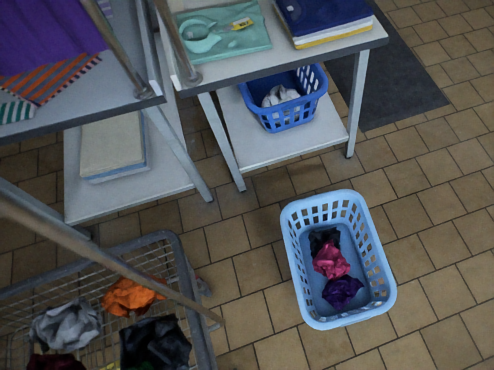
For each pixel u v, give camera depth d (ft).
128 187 5.654
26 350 5.229
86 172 5.406
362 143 7.036
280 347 5.239
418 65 8.067
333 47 4.205
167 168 5.826
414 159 6.848
